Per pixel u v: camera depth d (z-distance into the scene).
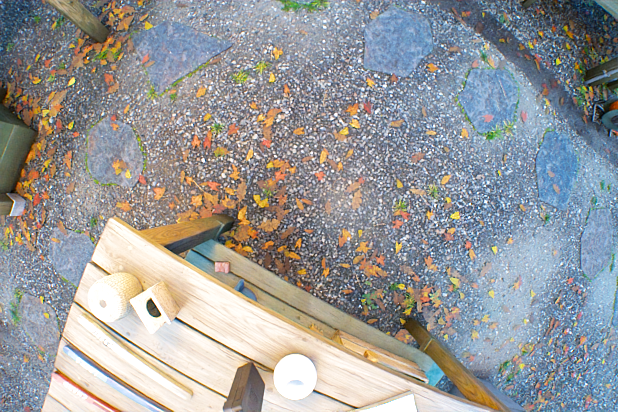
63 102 1.208
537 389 1.348
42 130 1.196
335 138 1.257
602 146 1.331
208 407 0.440
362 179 1.272
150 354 0.441
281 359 0.425
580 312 1.339
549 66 1.310
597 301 1.350
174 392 0.425
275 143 1.256
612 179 1.339
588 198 1.334
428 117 1.280
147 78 1.225
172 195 1.241
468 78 1.281
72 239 1.215
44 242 1.214
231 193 1.244
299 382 0.418
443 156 1.291
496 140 1.296
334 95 1.262
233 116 1.244
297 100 1.259
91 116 1.212
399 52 1.264
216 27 1.235
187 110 1.235
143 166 1.227
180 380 0.437
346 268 1.281
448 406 0.458
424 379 0.901
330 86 1.264
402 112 1.275
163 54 1.219
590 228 1.330
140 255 0.431
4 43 1.176
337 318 1.015
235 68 1.241
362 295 1.276
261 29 1.242
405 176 1.285
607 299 1.356
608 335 1.360
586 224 1.330
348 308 1.277
